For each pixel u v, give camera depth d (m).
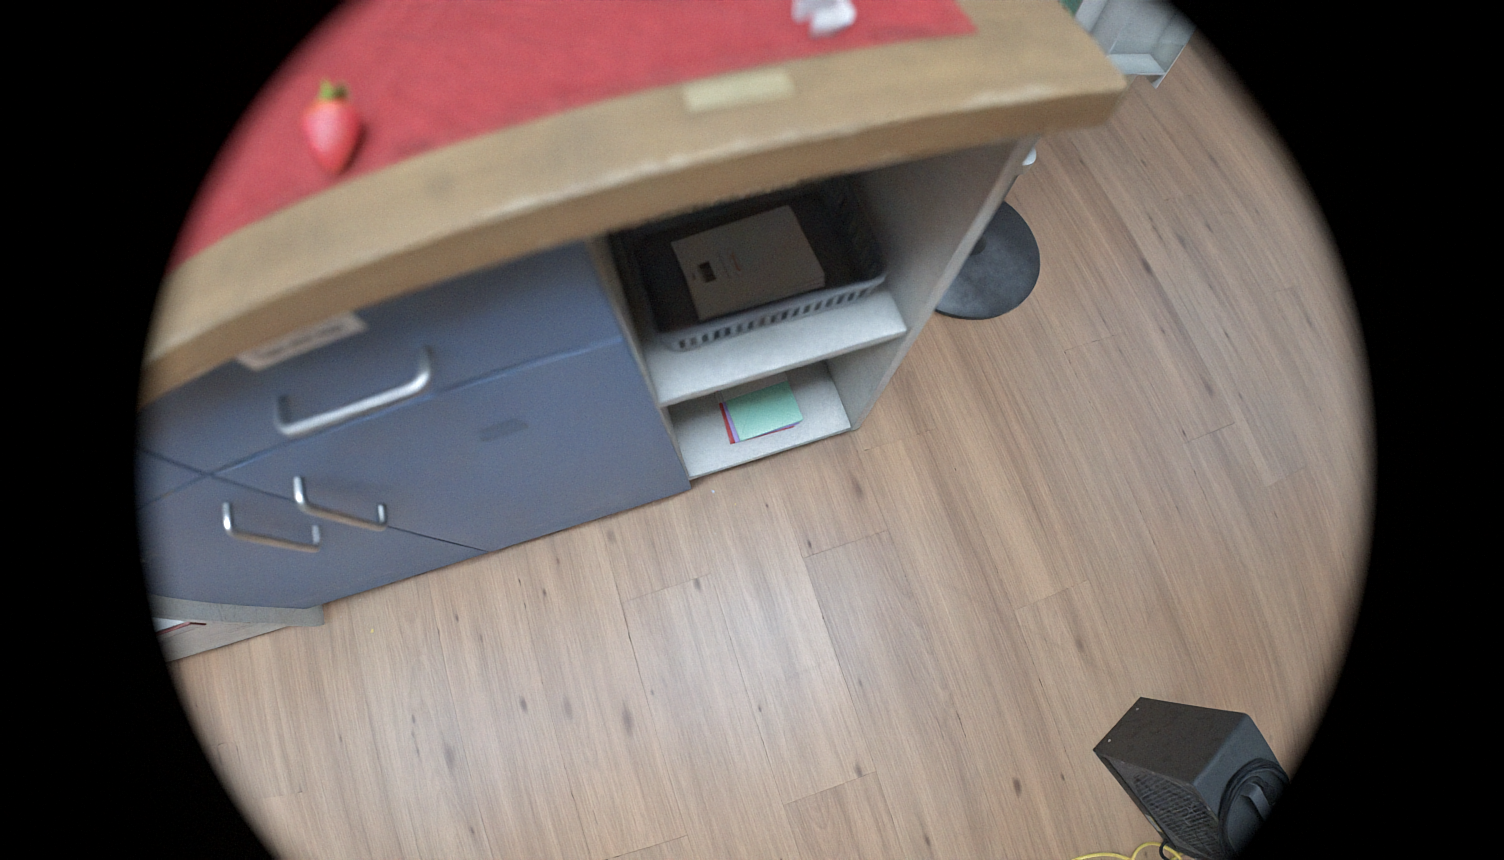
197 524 0.494
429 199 0.271
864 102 0.292
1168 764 0.820
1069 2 0.647
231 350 0.276
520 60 0.298
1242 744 0.750
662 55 0.299
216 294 0.255
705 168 0.286
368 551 0.774
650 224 0.726
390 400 0.370
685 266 0.713
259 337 0.278
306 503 0.488
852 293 0.716
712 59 0.298
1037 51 0.311
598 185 0.275
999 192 0.458
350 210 0.269
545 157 0.278
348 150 0.265
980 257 1.268
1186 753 0.807
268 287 0.256
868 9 0.314
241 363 0.318
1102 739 1.024
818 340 0.699
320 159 0.258
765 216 0.737
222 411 0.353
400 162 0.278
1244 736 0.754
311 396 0.383
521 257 0.333
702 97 0.291
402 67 0.298
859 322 0.707
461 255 0.285
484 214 0.268
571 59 0.298
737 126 0.285
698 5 0.312
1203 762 0.758
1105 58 0.314
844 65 0.300
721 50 0.301
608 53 0.299
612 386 0.541
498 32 0.305
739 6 0.312
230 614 0.812
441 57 0.300
